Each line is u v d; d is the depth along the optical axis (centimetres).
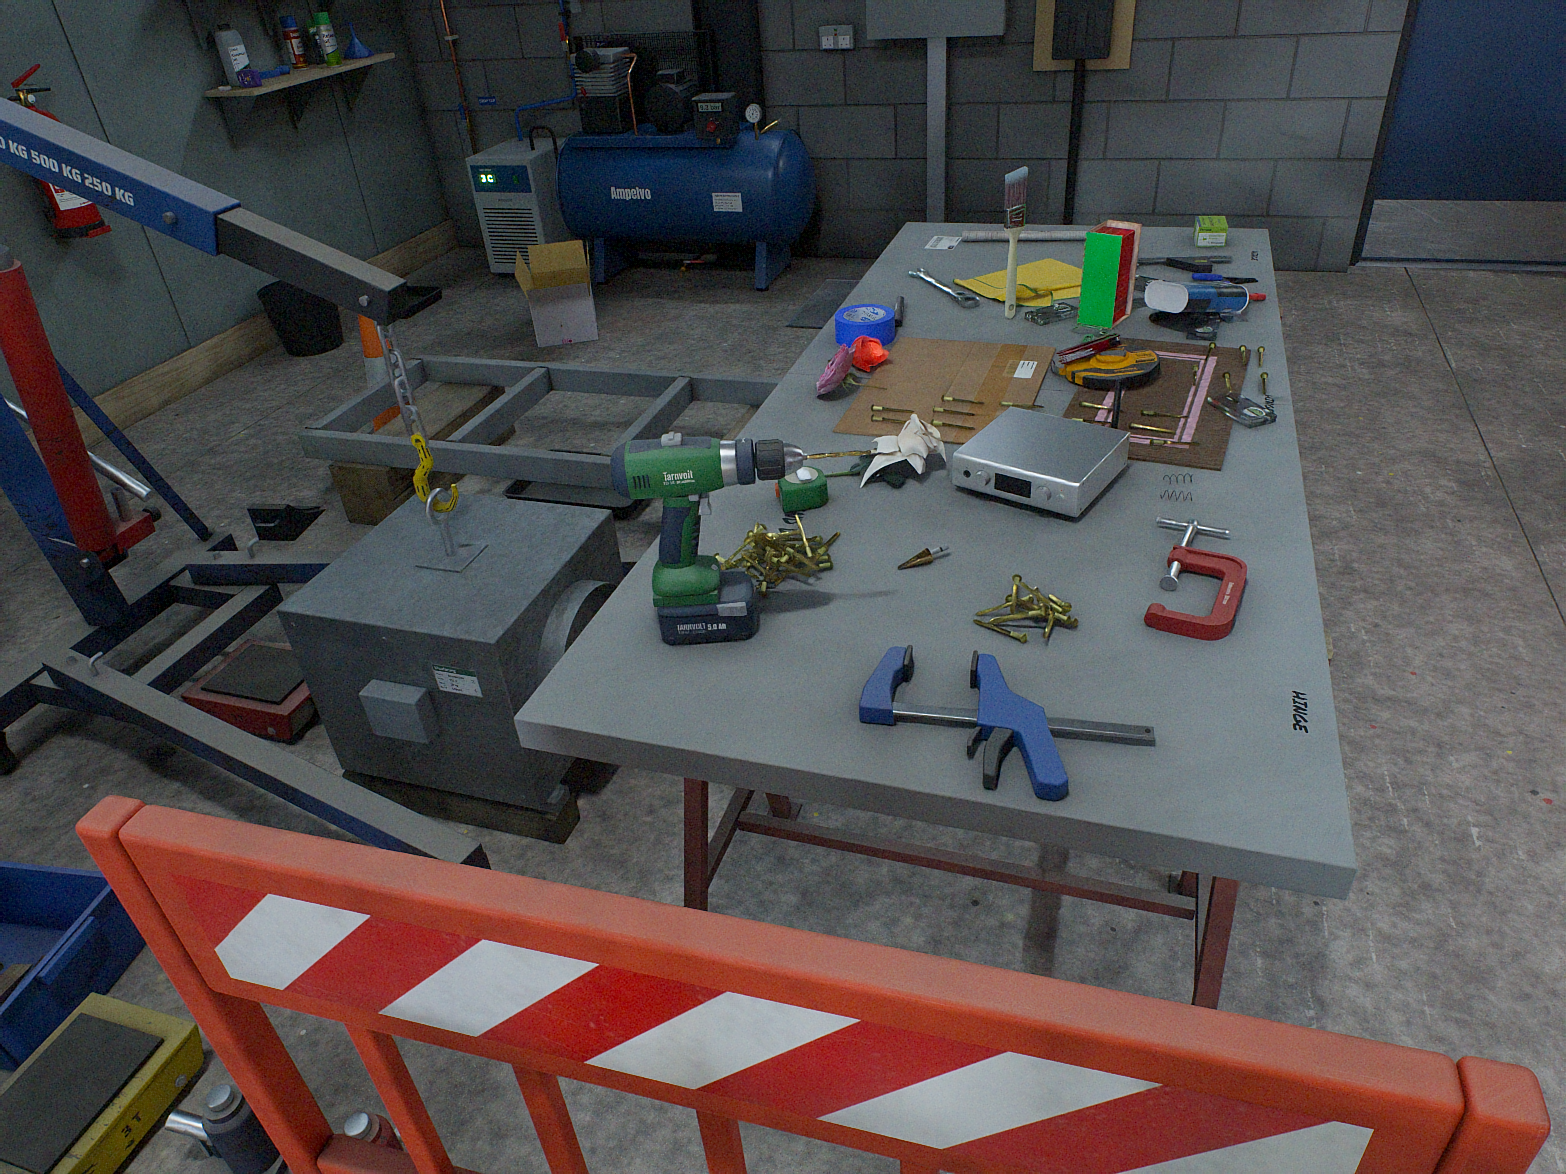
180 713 210.8
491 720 191.7
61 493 225.1
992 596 132.6
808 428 176.1
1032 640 124.7
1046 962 179.1
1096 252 197.4
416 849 176.8
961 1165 73.8
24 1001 169.8
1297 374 365.3
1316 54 406.2
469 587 194.8
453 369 354.9
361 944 79.8
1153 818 100.7
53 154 176.2
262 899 80.2
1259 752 107.0
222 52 410.4
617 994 73.7
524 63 504.6
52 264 364.3
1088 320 204.6
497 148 502.7
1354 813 201.5
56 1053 165.1
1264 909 184.9
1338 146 420.6
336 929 79.6
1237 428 165.6
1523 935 177.1
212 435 385.8
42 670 237.5
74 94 364.5
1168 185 447.4
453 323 469.4
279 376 430.3
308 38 458.7
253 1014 97.8
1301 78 412.0
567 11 482.0
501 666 183.2
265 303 434.2
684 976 70.3
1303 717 110.7
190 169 411.2
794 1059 72.1
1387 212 441.2
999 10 418.7
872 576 138.2
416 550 207.3
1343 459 314.2
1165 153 441.0
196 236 176.4
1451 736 216.6
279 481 350.8
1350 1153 61.3
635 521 312.6
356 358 441.4
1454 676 231.6
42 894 193.4
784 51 465.4
